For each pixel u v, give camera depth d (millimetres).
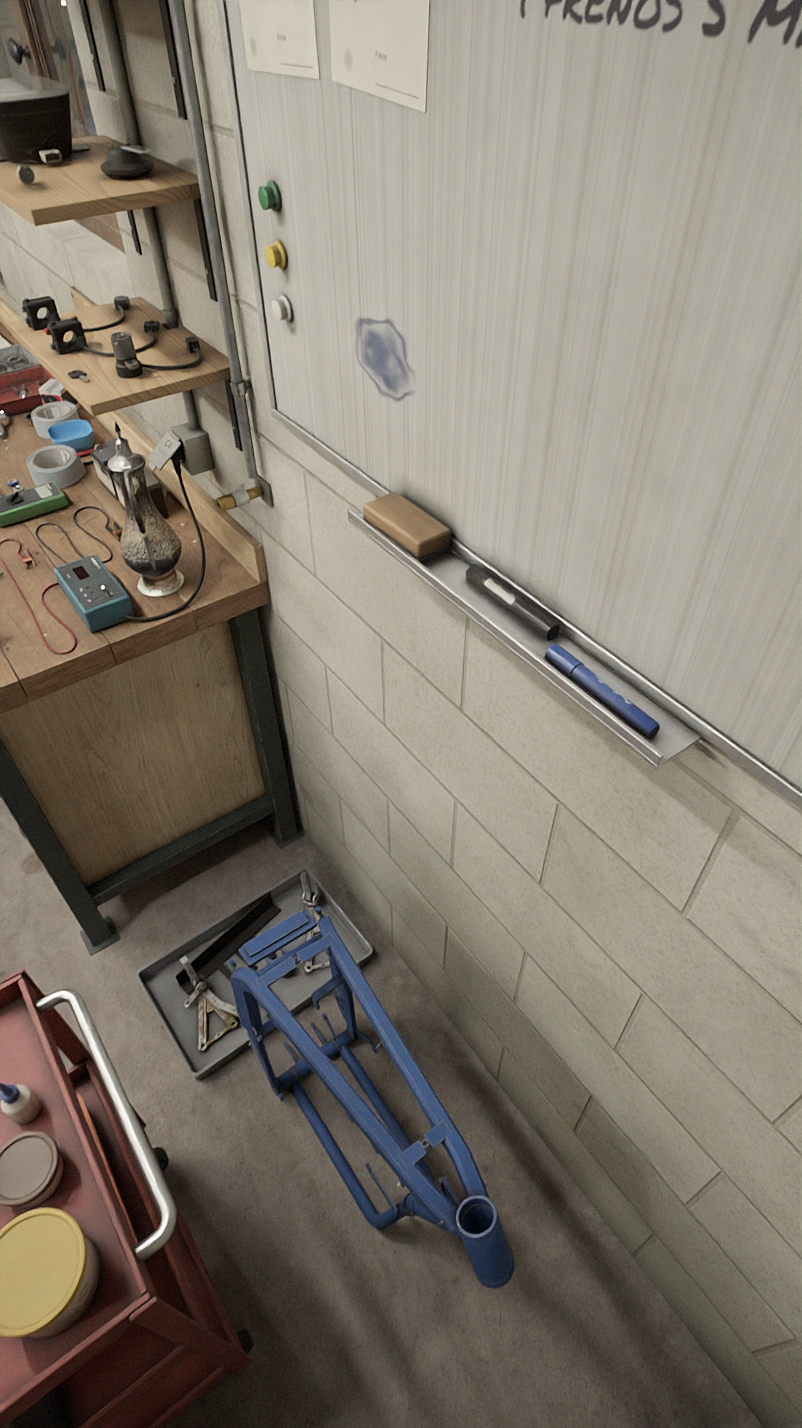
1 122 1058
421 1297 1449
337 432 1017
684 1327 1416
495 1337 1408
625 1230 1459
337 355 935
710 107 470
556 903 1116
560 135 561
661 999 993
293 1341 1406
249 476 1301
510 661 941
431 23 612
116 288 1520
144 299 1416
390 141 705
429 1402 1347
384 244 775
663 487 621
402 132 688
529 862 1130
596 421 649
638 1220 1384
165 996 1852
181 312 1307
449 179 667
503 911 1284
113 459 1330
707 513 598
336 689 1478
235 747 1884
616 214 552
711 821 769
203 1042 1764
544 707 924
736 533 584
